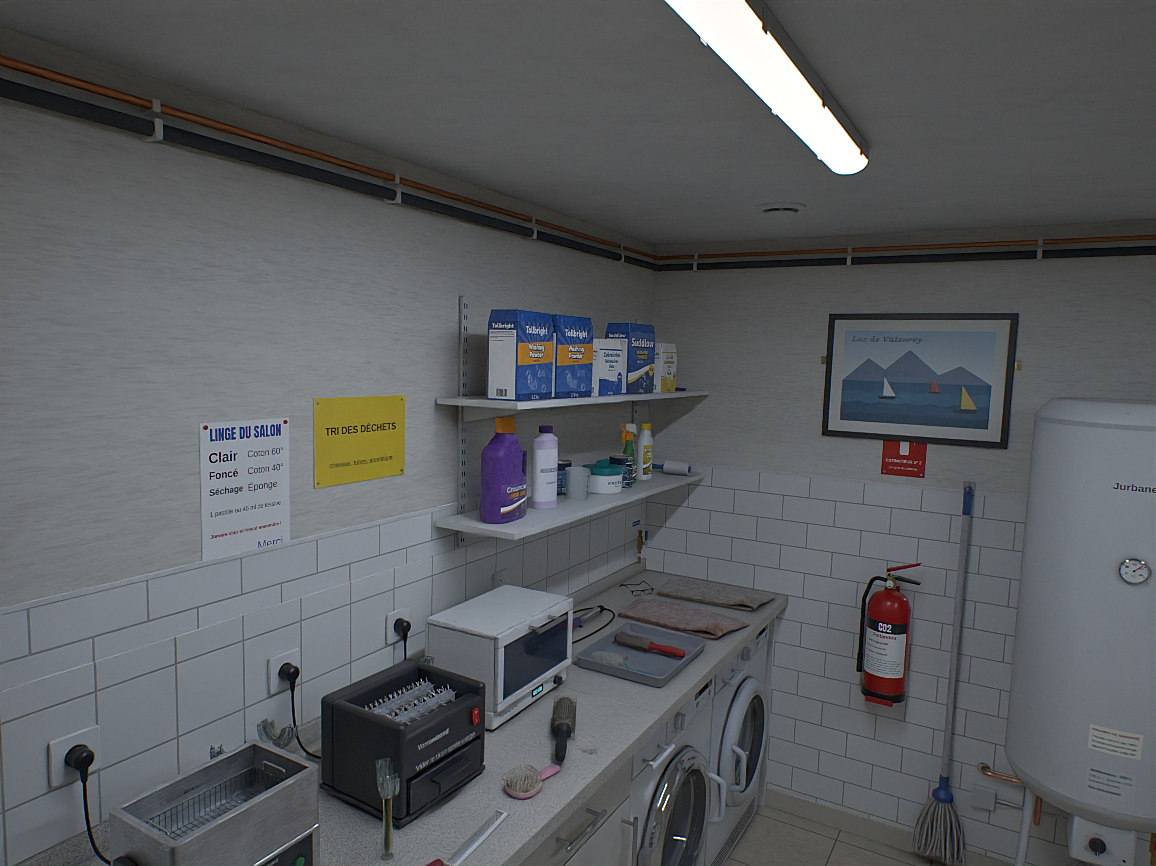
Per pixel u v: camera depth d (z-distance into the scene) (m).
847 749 2.977
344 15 1.102
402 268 1.957
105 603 1.375
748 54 1.064
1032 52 1.159
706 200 2.304
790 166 1.876
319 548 1.790
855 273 2.837
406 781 1.481
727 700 2.645
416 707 1.608
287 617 1.722
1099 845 2.127
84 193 1.295
